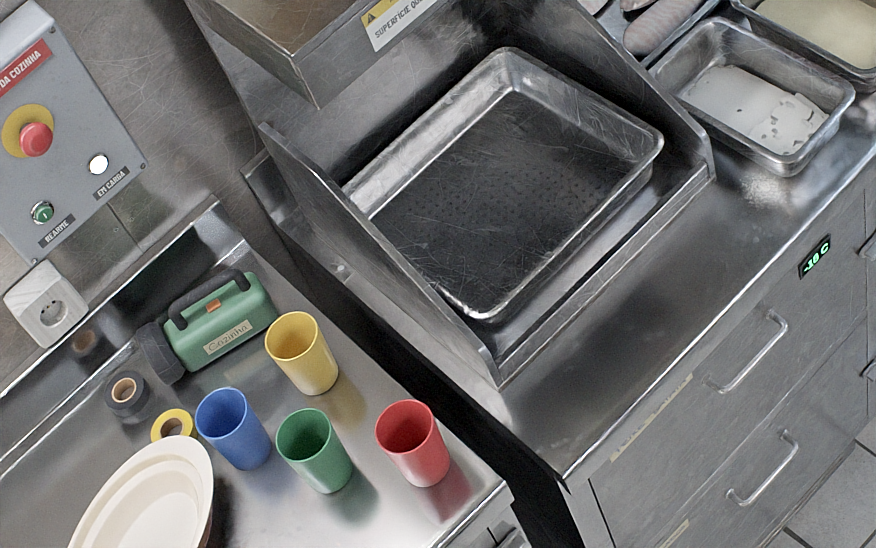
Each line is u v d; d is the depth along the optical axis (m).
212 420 1.616
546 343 1.602
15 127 1.448
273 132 1.624
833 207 1.623
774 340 1.675
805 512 2.318
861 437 2.369
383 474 1.571
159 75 1.640
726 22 1.752
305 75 1.300
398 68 1.755
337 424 1.633
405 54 1.750
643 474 1.697
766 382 1.820
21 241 1.533
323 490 1.568
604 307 1.619
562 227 1.695
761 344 1.743
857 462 2.342
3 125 1.436
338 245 1.747
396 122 1.805
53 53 1.434
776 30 1.718
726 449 1.843
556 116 1.813
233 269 1.693
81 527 1.583
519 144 1.802
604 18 1.917
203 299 1.734
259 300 1.711
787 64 1.693
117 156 1.567
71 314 1.674
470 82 1.814
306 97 1.342
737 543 2.077
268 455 1.633
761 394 1.830
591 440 1.515
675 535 1.877
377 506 1.547
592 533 1.684
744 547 2.110
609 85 1.718
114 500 1.613
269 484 1.610
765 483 1.922
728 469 1.887
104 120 1.528
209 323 1.706
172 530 1.599
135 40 1.588
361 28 1.318
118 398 1.758
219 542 1.580
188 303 1.684
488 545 1.619
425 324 1.651
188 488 1.617
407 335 1.682
